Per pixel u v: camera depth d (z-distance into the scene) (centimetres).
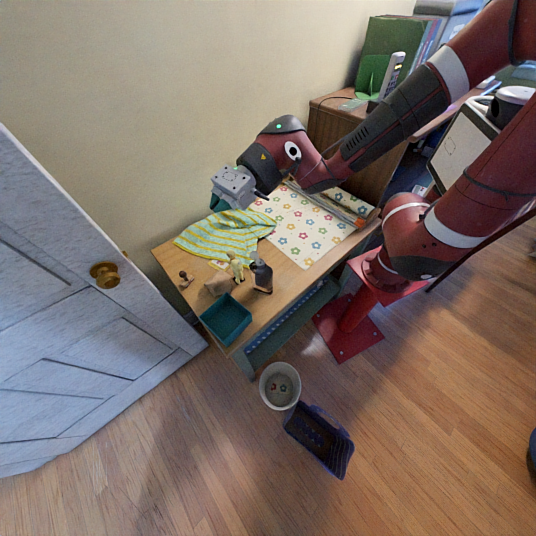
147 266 91.8
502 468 100.3
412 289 83.3
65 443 96.6
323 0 74.8
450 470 100.0
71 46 45.0
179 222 89.4
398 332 139.0
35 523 90.9
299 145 47.5
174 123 66.4
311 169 49.5
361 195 100.3
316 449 104.7
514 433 108.0
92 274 55.3
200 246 83.8
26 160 36.1
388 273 79.6
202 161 80.1
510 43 29.0
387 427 109.7
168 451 104.6
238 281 72.3
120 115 56.7
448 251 41.7
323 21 79.4
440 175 56.5
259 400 117.0
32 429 77.6
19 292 47.8
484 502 93.9
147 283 70.0
